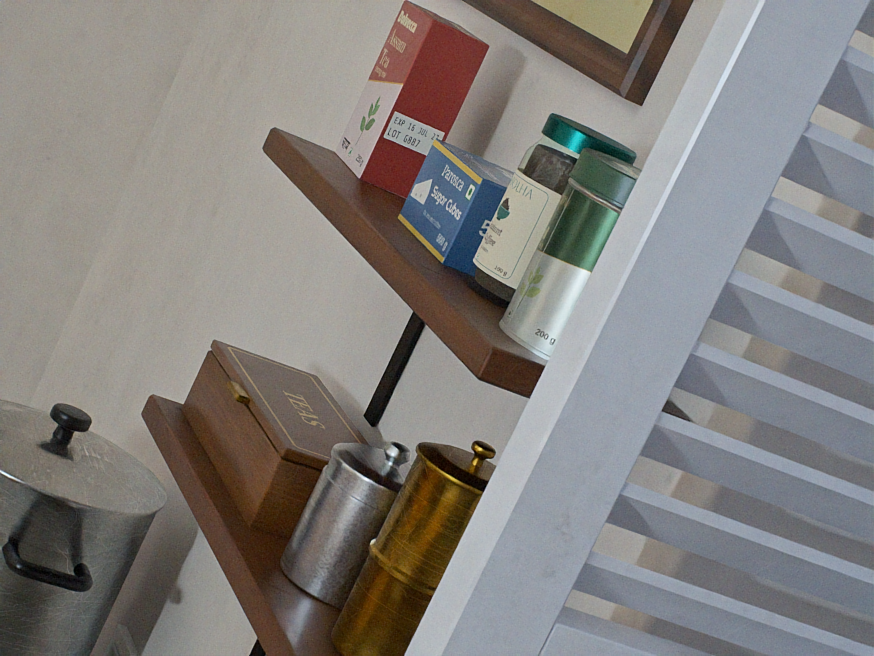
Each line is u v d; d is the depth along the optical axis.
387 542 1.476
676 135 1.196
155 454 2.321
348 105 2.164
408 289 1.487
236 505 1.702
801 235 1.234
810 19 1.178
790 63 1.183
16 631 1.996
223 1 2.646
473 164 1.600
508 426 1.645
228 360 1.826
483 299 1.499
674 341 1.219
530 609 1.249
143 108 2.720
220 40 2.605
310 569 1.578
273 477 1.657
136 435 2.396
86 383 2.621
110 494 2.008
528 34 1.795
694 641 1.411
